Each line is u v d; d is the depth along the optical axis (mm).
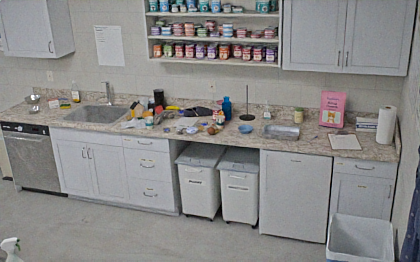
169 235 3954
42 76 4753
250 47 3740
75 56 4512
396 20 3117
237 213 3927
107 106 4447
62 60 4585
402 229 2733
